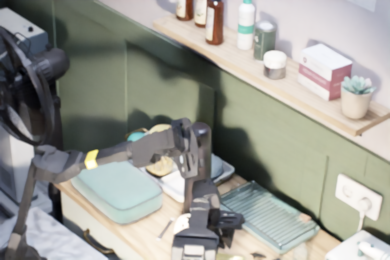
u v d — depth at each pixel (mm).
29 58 2590
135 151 1981
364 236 2280
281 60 2252
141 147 1978
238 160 2747
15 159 3542
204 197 2026
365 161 2292
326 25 2242
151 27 2861
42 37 3269
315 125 2396
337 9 2191
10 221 2516
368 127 2111
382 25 2093
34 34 3254
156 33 2849
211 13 2390
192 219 1946
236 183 2674
